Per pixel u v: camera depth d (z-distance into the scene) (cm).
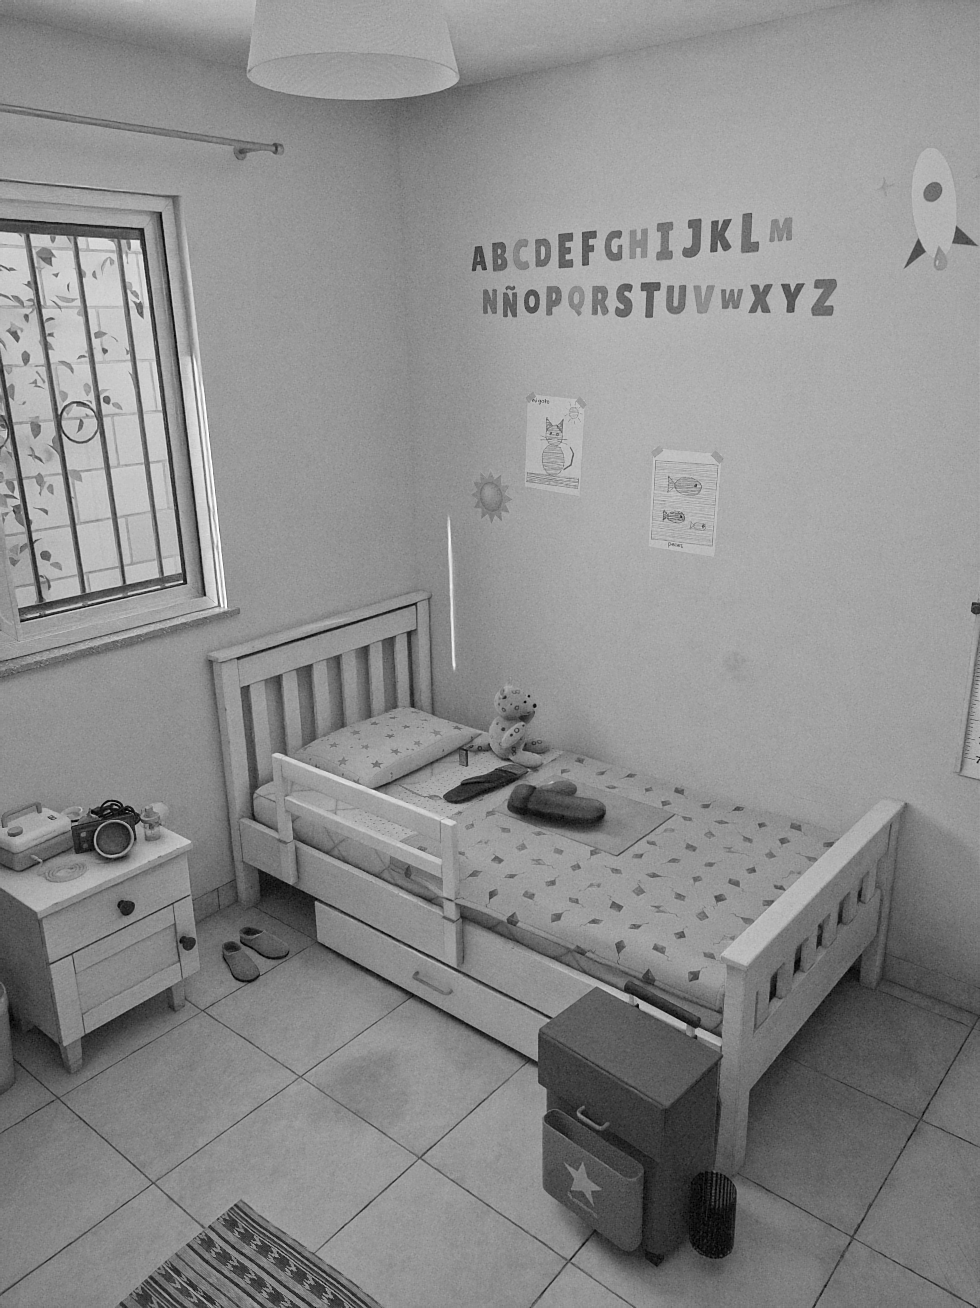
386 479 338.7
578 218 282.1
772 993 275.6
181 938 262.8
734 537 276.0
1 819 248.2
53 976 236.8
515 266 299.4
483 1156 224.2
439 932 260.2
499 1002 251.6
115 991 251.5
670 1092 186.8
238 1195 215.9
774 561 270.3
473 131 297.0
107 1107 240.8
